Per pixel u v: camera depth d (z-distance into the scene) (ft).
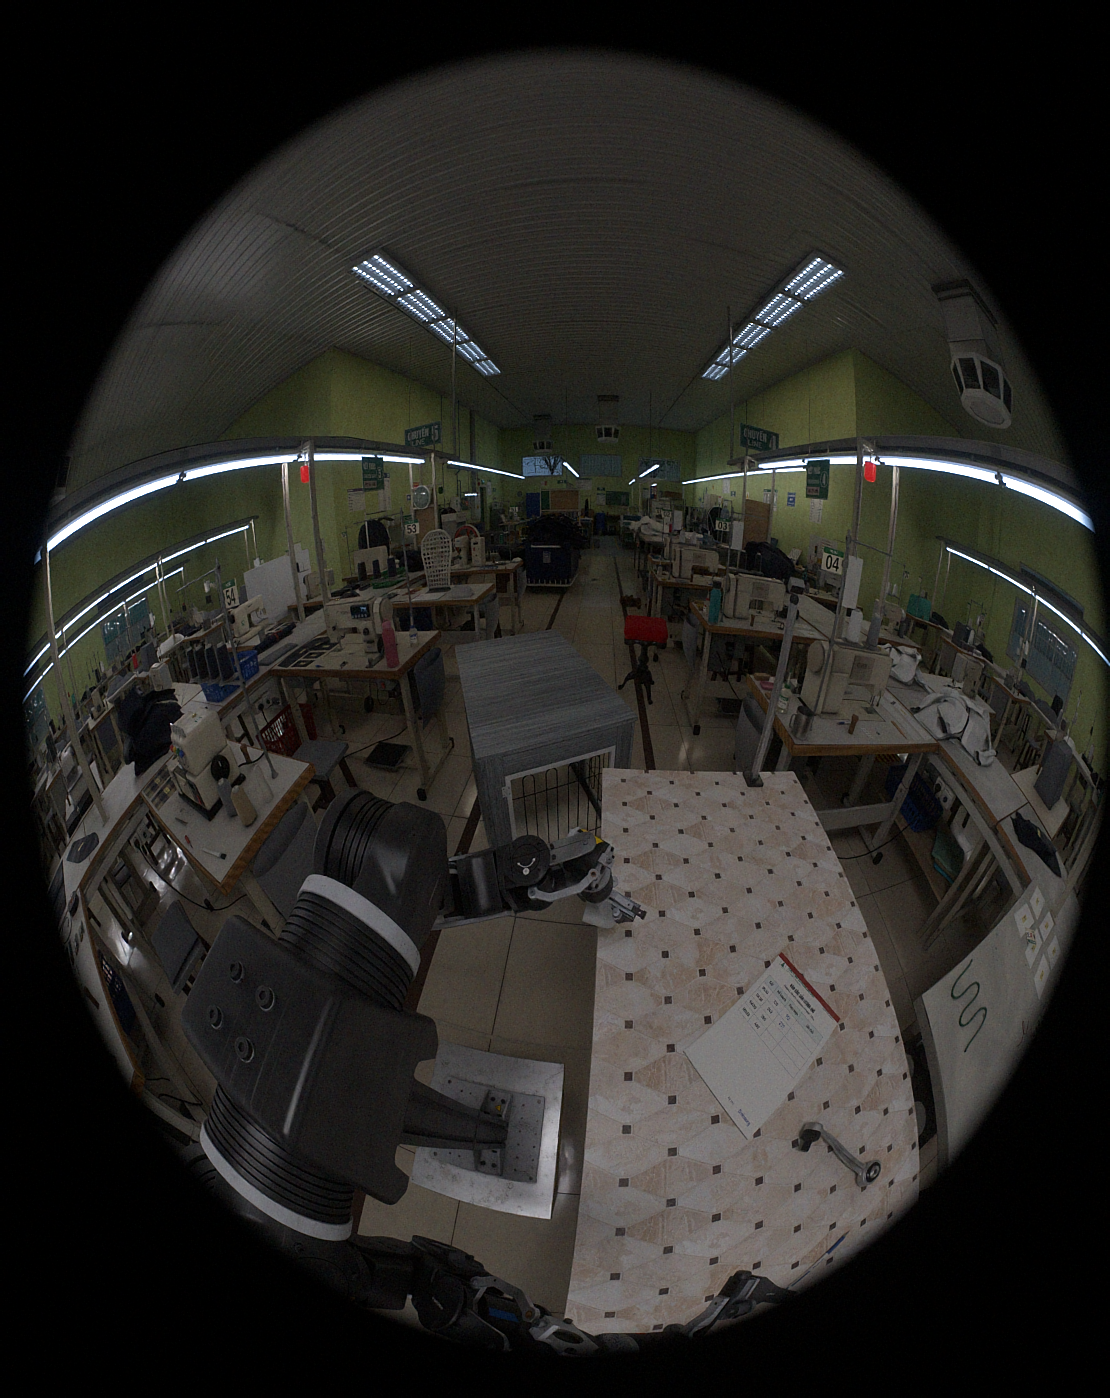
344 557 18.479
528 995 3.616
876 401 10.178
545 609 16.934
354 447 8.582
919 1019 0.830
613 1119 1.124
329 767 4.762
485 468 31.944
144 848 3.133
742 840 2.676
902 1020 2.005
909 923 3.189
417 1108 0.559
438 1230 0.973
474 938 4.237
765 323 11.234
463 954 4.018
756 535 13.288
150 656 6.603
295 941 0.433
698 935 2.031
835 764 6.954
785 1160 0.654
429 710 6.122
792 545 21.212
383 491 21.592
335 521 17.017
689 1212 0.583
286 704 8.237
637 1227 0.564
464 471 36.186
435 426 12.741
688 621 8.460
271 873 2.272
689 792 3.215
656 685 10.383
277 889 2.317
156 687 4.243
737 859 2.521
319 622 8.141
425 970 3.742
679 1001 1.670
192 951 1.629
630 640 8.874
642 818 2.975
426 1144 0.532
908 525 12.693
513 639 6.455
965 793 2.493
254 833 2.450
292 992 0.313
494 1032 3.181
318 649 6.298
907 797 4.253
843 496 14.145
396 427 21.423
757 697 4.684
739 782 3.283
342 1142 0.211
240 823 2.351
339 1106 0.248
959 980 0.760
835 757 7.174
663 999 1.695
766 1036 1.341
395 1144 0.331
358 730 8.362
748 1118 0.959
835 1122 0.695
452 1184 1.012
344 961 0.459
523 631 14.321
